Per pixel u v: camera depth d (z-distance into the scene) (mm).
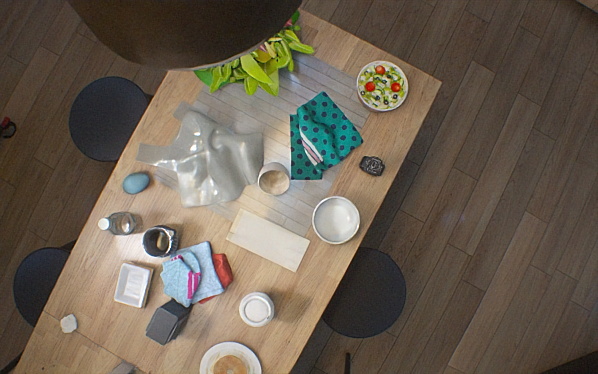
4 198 2232
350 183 1275
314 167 1245
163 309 1129
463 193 2222
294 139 1277
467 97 2251
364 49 1298
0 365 2180
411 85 1291
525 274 2197
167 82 1295
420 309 2190
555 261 2199
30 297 1530
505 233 2209
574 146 2234
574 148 2233
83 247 1268
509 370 2168
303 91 1288
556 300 2188
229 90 1289
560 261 2199
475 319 2185
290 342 1250
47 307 1258
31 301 1529
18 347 2186
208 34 288
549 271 2197
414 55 2264
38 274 1535
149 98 1955
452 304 2191
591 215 2212
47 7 2292
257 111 1285
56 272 1535
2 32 2286
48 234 2220
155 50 303
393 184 2227
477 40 2268
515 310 2186
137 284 1236
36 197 2231
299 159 1264
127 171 1280
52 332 1254
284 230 1263
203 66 334
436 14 2277
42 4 2293
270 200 1270
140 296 1229
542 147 2234
